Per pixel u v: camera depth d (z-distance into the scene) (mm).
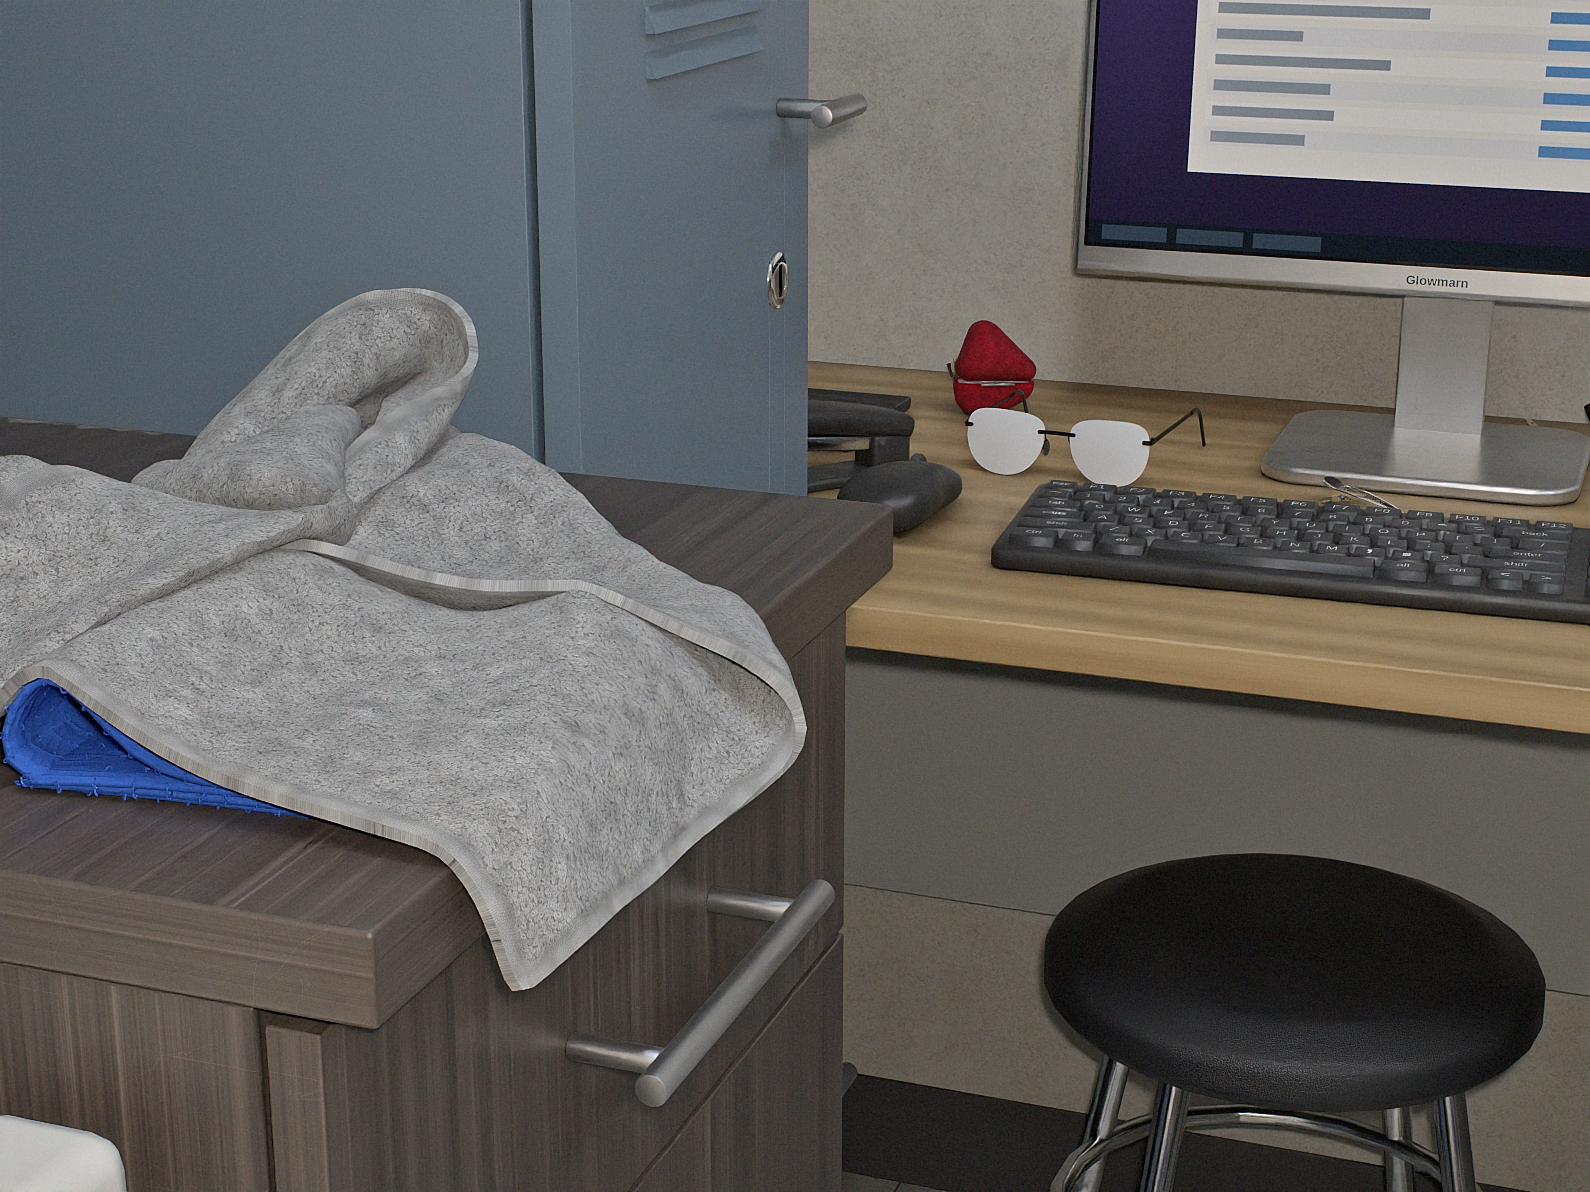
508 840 745
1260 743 2017
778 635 975
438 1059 783
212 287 1191
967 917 2200
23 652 804
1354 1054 1579
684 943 972
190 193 1180
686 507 1092
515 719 804
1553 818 1953
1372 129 1712
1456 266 1713
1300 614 1468
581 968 881
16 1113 757
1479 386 1807
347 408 1059
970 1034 2231
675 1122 983
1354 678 1392
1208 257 1769
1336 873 1809
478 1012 807
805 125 1382
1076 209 1795
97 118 1186
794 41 1353
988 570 1548
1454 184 1701
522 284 1135
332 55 1135
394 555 984
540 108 1111
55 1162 703
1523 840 1966
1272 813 2030
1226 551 1517
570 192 1118
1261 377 1979
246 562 865
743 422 1341
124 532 867
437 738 790
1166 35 1745
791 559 1020
